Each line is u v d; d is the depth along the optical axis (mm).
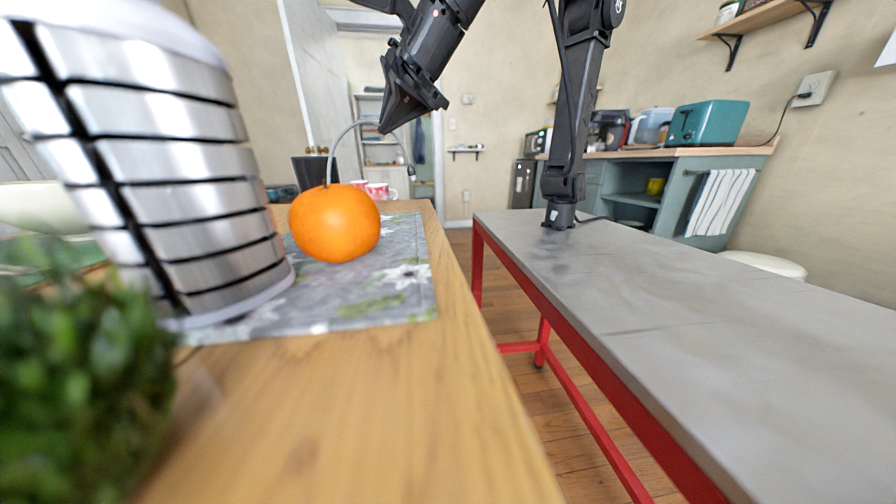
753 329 210
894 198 843
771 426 135
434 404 91
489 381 100
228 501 66
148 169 104
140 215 109
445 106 261
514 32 2401
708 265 335
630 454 701
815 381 161
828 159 971
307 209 176
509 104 2647
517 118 2714
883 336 199
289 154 2527
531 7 2343
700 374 168
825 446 125
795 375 165
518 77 2558
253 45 2159
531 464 72
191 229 118
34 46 97
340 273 192
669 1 1504
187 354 117
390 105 303
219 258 129
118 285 70
